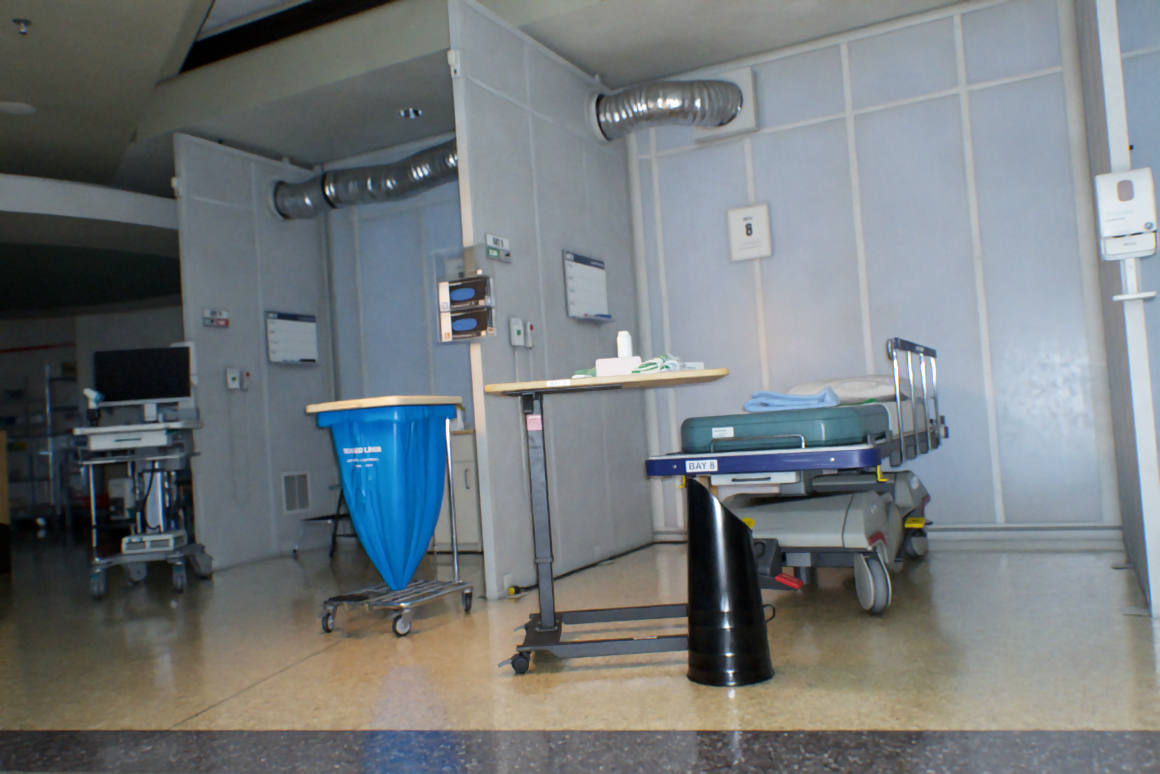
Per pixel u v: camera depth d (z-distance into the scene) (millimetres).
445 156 5799
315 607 4238
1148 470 2980
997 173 4805
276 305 6460
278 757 2228
